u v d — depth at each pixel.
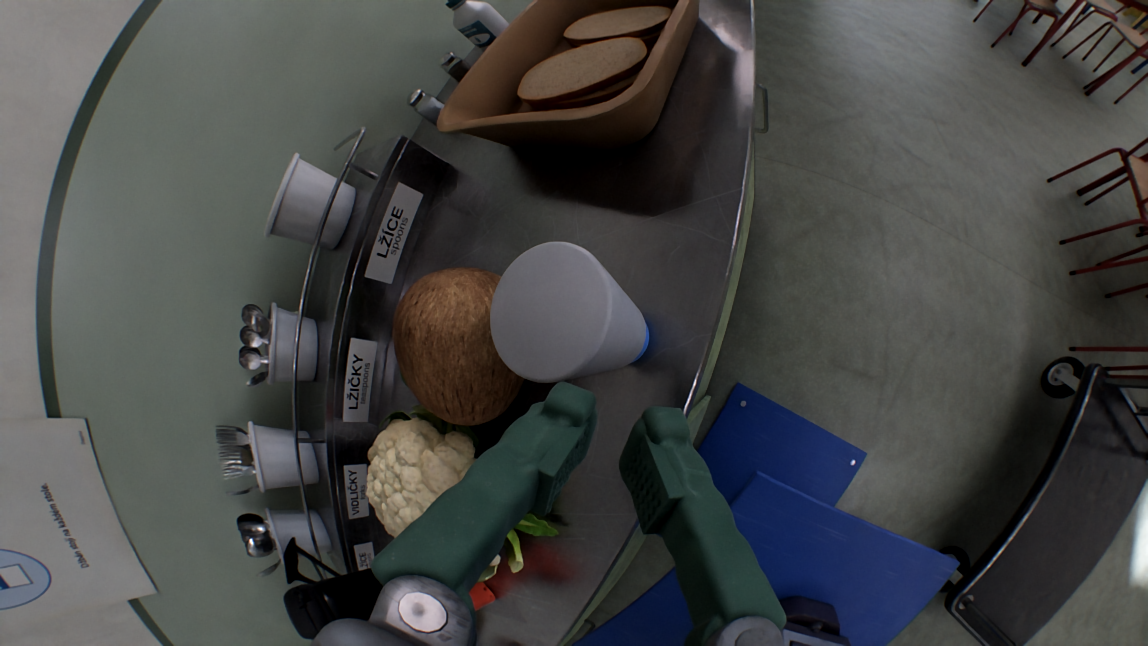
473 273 0.212
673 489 0.080
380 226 0.315
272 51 0.134
